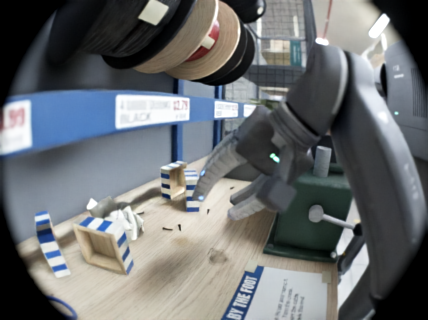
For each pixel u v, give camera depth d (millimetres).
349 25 2370
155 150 703
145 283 257
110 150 513
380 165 121
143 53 297
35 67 242
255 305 225
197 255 343
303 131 195
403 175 105
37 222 213
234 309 219
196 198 297
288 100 199
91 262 265
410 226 90
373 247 122
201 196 292
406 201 98
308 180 312
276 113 214
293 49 1021
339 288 995
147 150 663
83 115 133
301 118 194
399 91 324
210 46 431
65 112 116
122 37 232
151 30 257
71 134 125
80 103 128
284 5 2371
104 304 192
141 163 643
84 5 155
